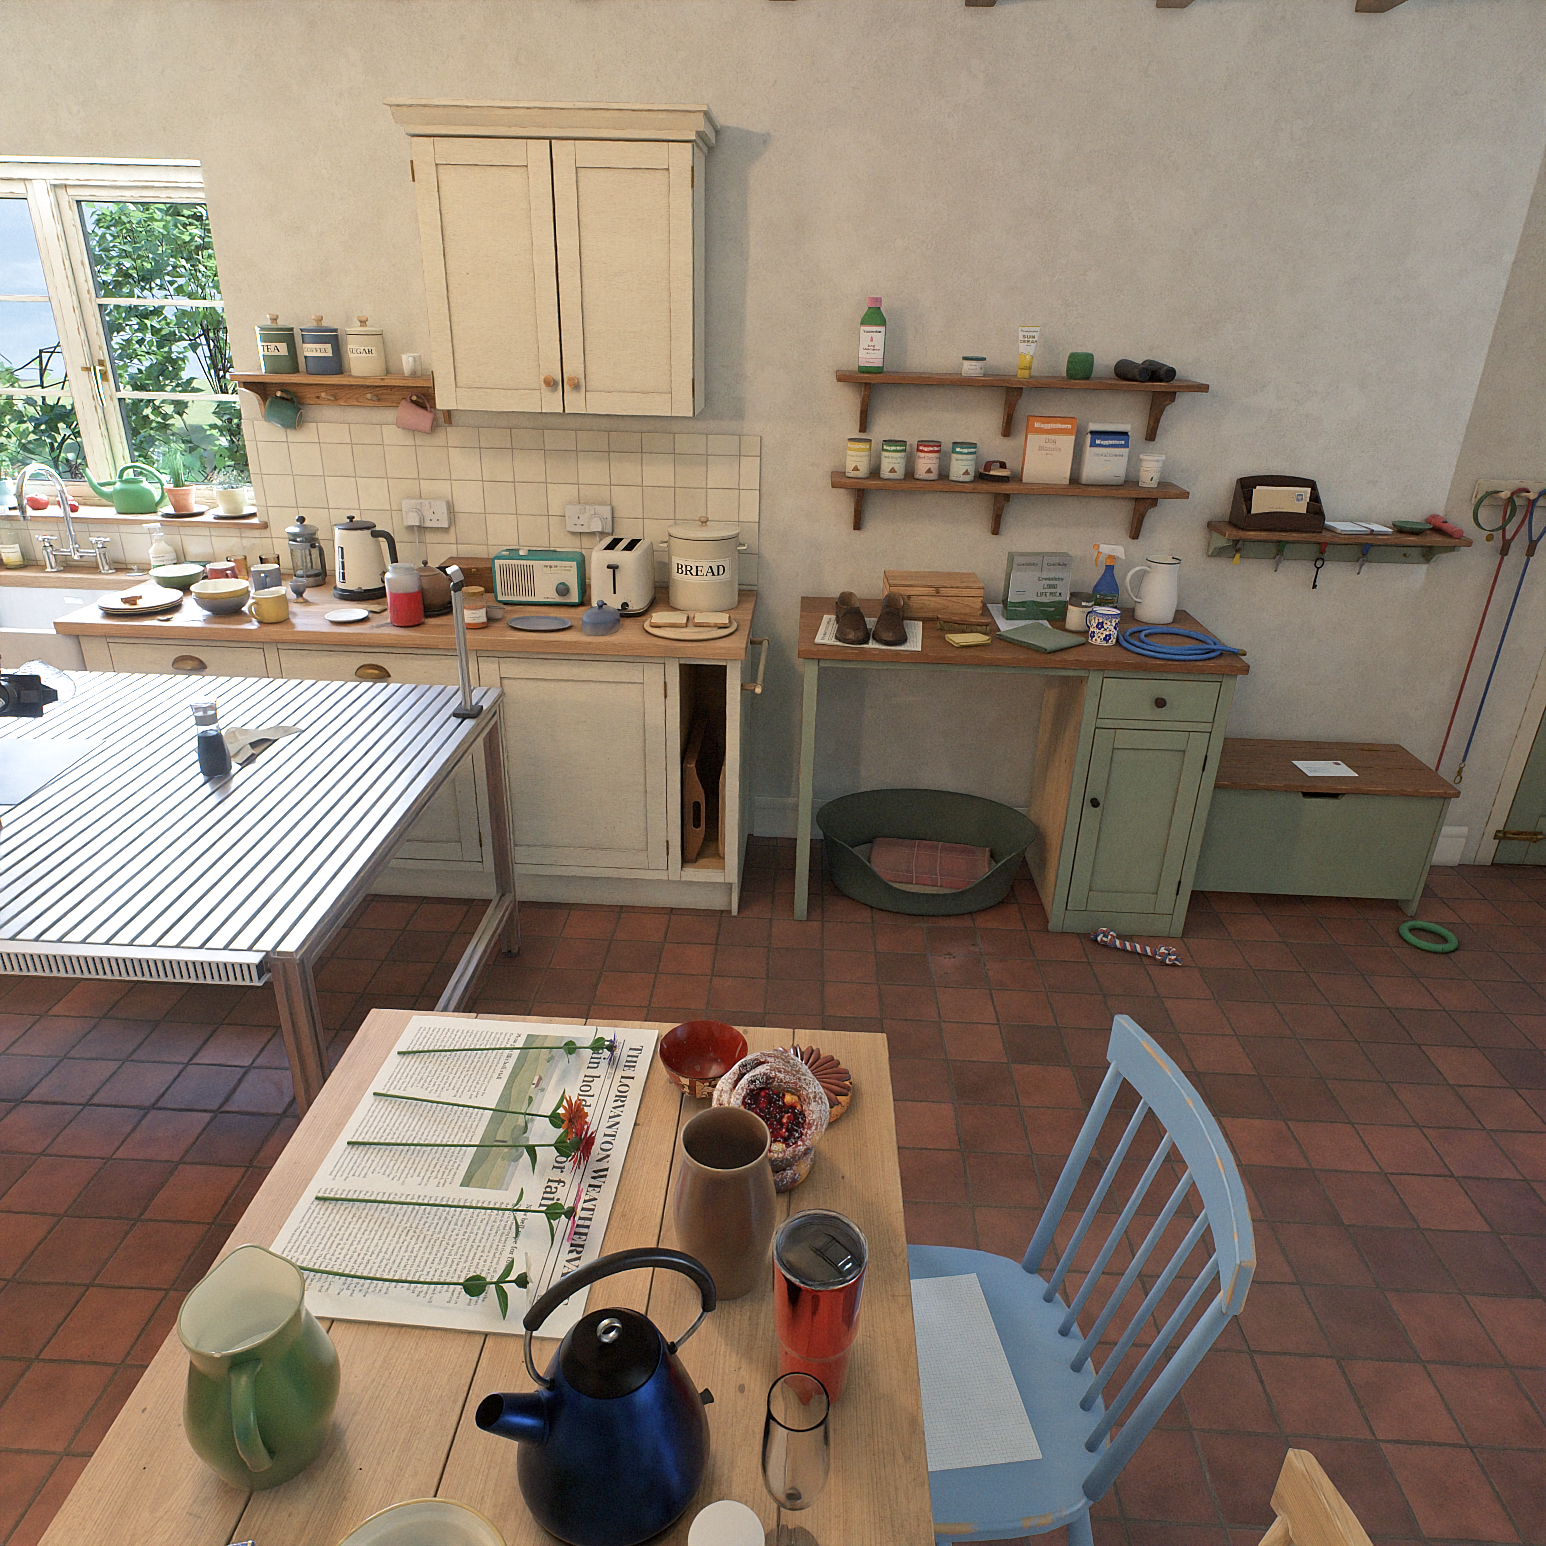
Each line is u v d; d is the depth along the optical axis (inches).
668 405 117.39
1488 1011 117.79
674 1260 36.83
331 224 122.75
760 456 131.06
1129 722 119.09
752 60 114.34
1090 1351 56.71
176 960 65.76
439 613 122.95
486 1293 47.56
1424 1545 66.65
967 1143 97.46
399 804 85.76
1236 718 141.96
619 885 132.62
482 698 109.33
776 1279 41.14
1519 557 131.75
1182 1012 116.29
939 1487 51.63
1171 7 110.29
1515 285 119.66
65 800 85.26
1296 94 113.31
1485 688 137.56
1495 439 126.33
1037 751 142.90
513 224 111.07
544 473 132.76
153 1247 84.87
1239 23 111.02
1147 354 124.33
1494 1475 70.77
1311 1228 89.41
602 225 110.72
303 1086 71.58
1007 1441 53.77
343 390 129.42
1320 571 133.58
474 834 128.38
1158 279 121.09
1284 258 119.64
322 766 92.14
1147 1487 69.51
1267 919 134.38
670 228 110.26
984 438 128.98
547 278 112.73
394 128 118.51
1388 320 121.70
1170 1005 117.40
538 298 113.57
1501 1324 81.35
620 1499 36.13
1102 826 124.80
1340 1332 80.38
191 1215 87.86
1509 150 114.47
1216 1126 50.25
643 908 133.24
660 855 128.36
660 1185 53.76
